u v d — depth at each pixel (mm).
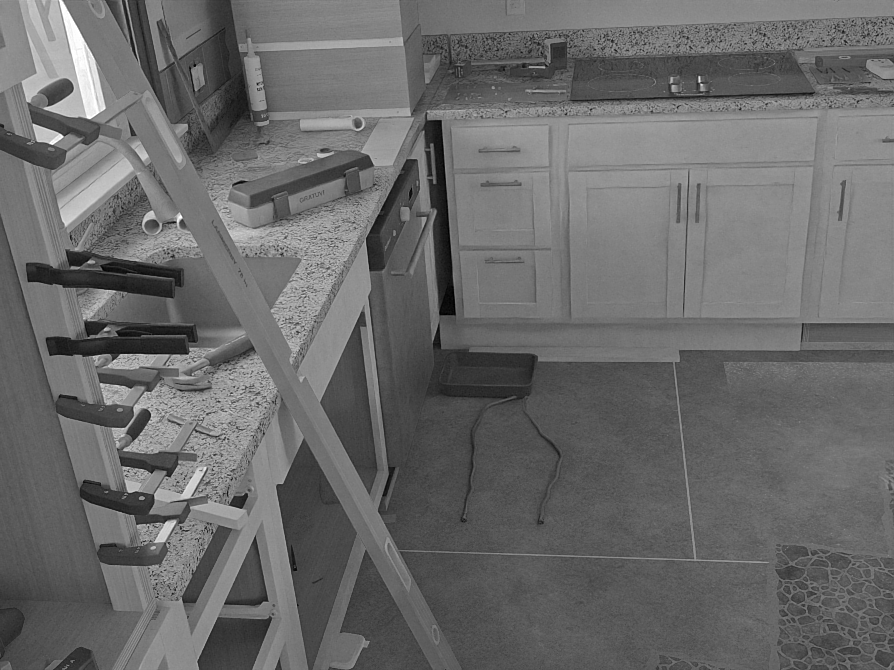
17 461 1339
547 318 3756
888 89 3279
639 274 3614
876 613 2600
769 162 3386
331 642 2386
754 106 3277
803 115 3302
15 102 1109
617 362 3783
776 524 2928
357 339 2780
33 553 1412
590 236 3572
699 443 3300
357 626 2686
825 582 2709
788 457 3202
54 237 1188
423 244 2955
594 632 2610
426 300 3358
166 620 1444
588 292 3671
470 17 3914
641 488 3116
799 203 3414
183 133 3008
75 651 1256
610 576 2787
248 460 1738
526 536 2956
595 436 3374
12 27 1069
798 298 3570
